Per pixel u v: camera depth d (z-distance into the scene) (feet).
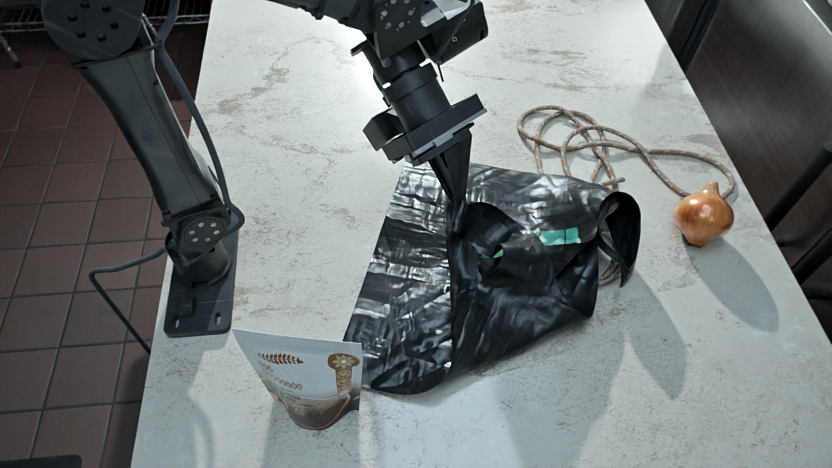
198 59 6.971
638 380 2.211
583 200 2.499
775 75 3.117
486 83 3.169
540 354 2.267
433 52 2.130
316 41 3.360
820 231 2.884
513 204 2.680
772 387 2.201
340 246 2.546
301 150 2.869
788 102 3.037
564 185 2.655
